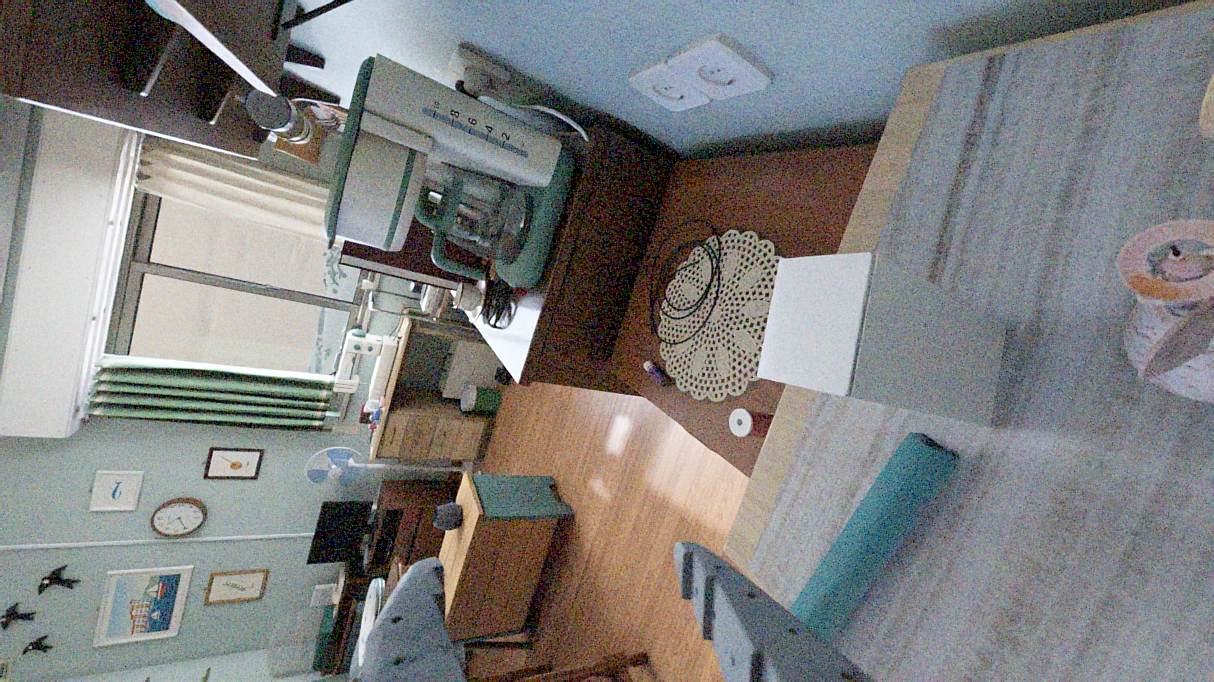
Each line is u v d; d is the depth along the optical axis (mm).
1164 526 172
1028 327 219
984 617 210
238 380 2623
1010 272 230
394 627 73
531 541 1866
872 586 252
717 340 542
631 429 1722
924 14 288
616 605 1575
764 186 531
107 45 530
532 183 690
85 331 2221
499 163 626
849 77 382
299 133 1072
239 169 2355
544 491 2033
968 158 257
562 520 2017
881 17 302
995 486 217
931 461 221
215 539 2865
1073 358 203
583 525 1863
